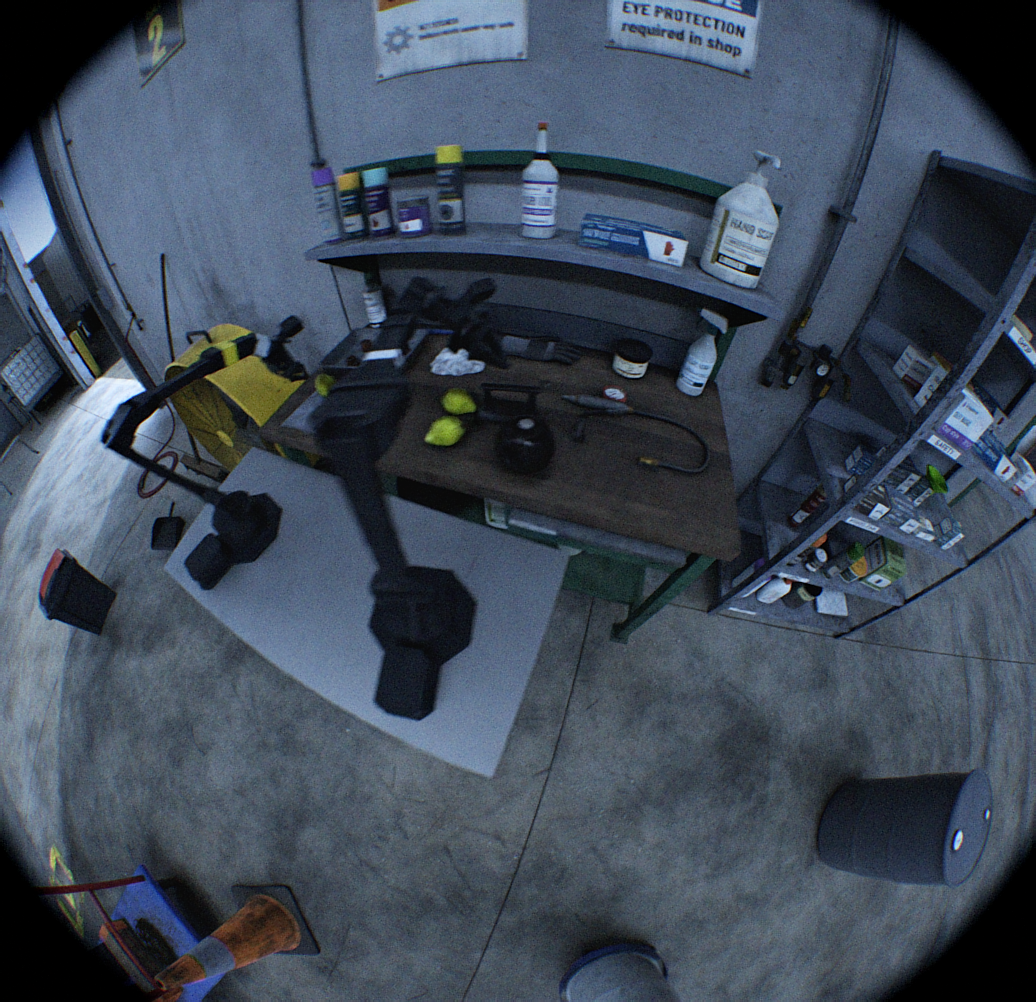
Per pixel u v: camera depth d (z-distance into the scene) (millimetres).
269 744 1065
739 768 1054
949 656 1131
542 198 604
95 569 1390
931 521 735
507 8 290
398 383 375
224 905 533
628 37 316
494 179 735
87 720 824
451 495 1554
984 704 826
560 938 675
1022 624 1035
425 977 526
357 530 747
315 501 789
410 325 448
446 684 573
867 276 554
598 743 1169
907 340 600
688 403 931
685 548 703
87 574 1090
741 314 765
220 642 1292
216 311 1353
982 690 894
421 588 499
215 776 919
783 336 833
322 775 1029
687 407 919
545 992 498
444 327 1142
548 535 891
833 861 615
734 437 1210
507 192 762
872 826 540
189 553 684
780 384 962
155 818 681
